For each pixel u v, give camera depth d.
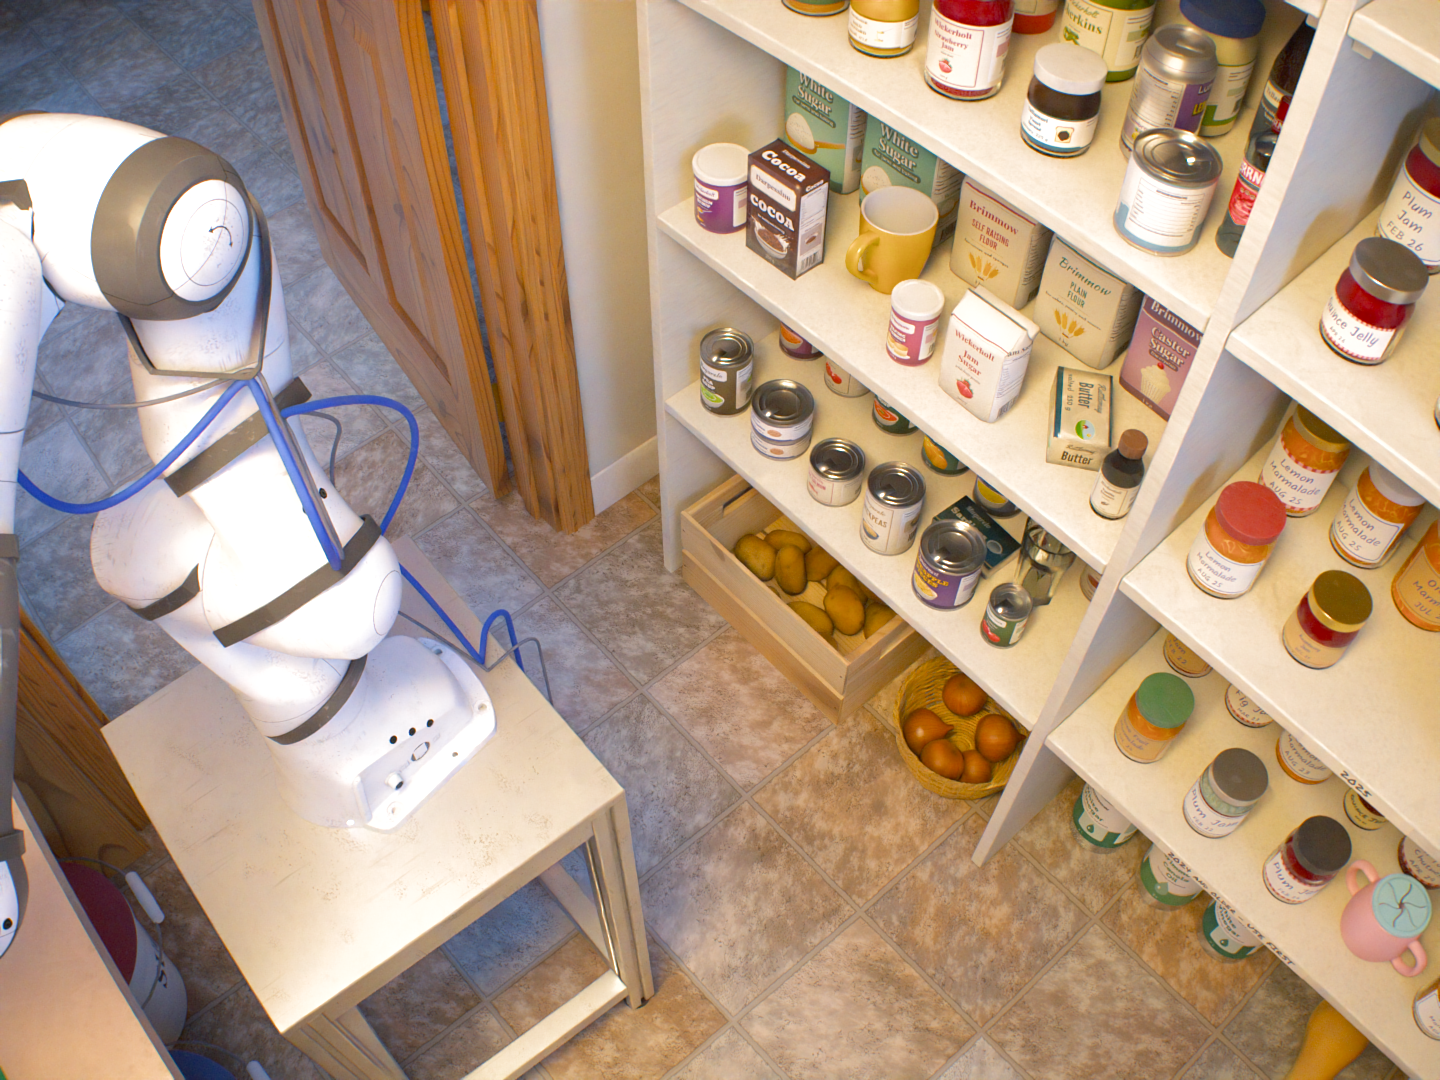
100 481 2.353
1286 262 0.951
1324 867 1.306
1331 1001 1.331
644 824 1.946
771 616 1.991
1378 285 0.871
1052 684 1.570
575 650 2.128
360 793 1.112
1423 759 1.115
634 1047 1.745
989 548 1.660
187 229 0.625
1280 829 1.447
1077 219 1.030
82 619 2.168
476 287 2.640
